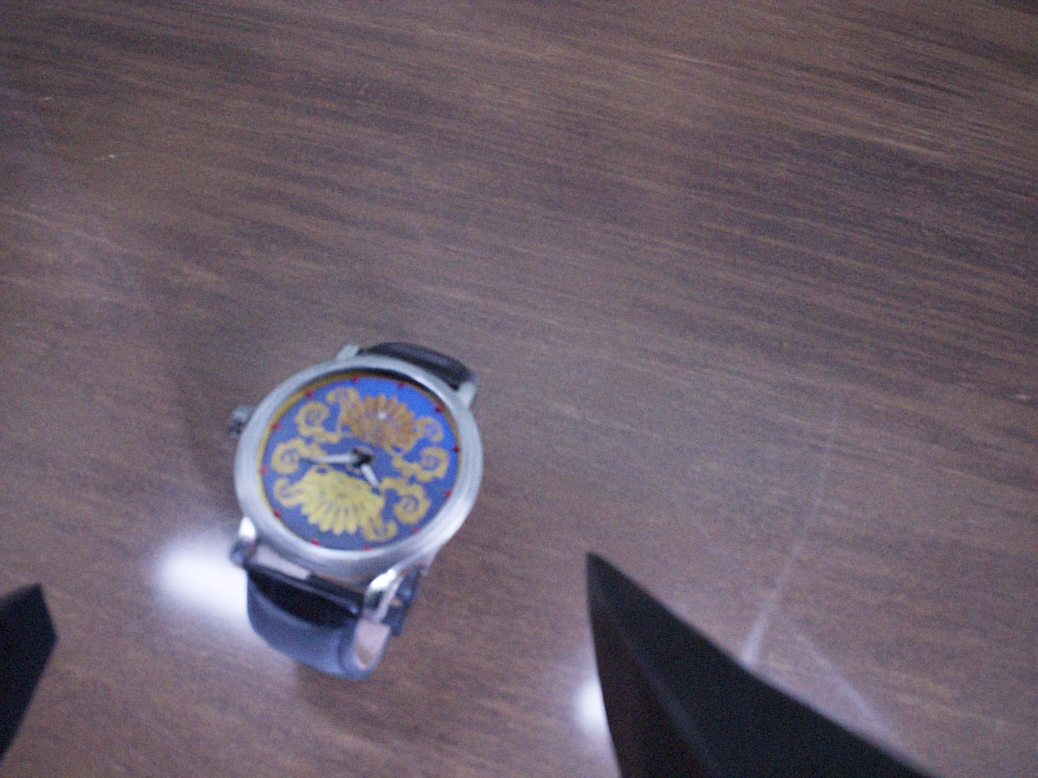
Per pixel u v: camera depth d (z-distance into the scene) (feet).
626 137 0.857
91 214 0.736
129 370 0.646
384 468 0.444
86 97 0.829
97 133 0.798
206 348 0.664
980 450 0.672
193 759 0.491
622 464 0.636
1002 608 0.593
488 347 0.688
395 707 0.521
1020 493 0.651
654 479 0.631
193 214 0.746
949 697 0.552
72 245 0.714
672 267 0.757
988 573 0.608
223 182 0.772
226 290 0.699
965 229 0.826
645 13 0.997
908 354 0.724
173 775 0.485
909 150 0.892
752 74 0.944
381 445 0.451
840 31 1.019
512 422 0.649
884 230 0.813
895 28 1.039
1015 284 0.788
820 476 0.645
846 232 0.806
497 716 0.524
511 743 0.515
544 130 0.852
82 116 0.811
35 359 0.643
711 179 0.831
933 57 1.009
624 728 0.280
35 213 0.732
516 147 0.833
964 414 0.692
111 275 0.698
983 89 0.980
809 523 0.621
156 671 0.519
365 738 0.509
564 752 0.514
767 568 0.597
